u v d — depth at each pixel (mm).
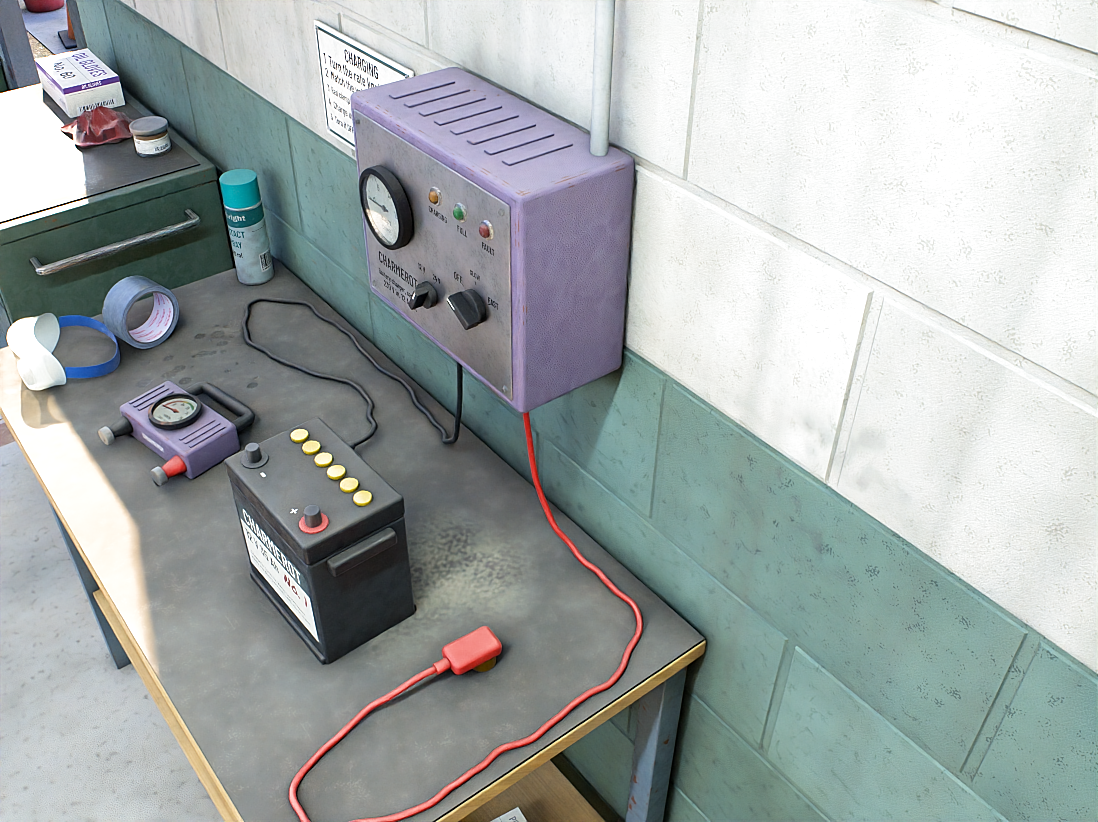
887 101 775
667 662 1233
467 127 1063
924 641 968
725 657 1255
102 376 1659
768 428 1031
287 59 1592
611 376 1218
